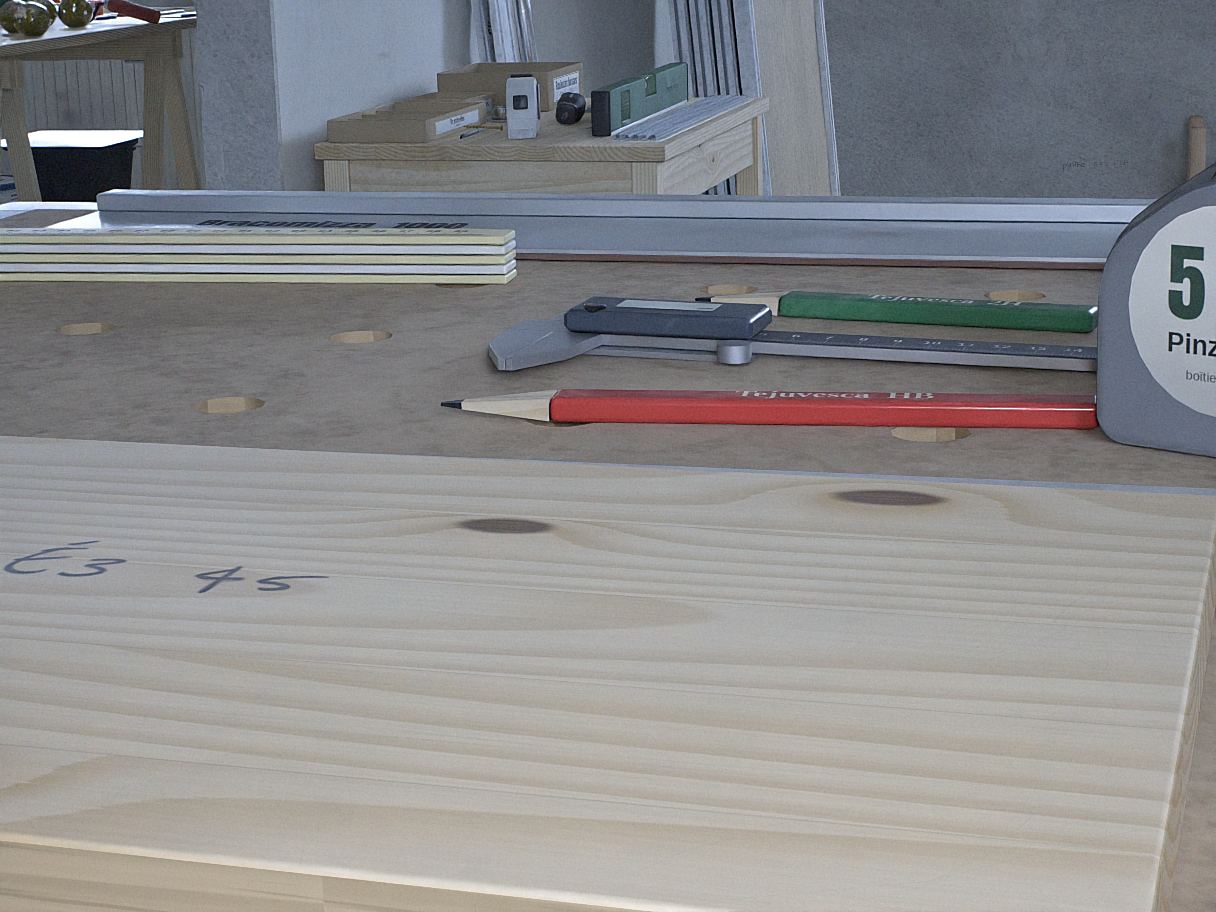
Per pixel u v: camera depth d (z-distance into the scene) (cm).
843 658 35.4
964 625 36.7
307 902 28.5
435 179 260.7
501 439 57.5
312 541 42.6
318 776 31.3
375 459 48.5
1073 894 27.0
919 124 570.1
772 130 380.7
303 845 29.0
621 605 38.3
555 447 56.5
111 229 83.3
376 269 80.4
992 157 567.0
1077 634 36.1
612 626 37.2
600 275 80.9
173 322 74.5
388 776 31.2
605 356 67.2
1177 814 31.3
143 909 29.2
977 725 32.4
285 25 261.6
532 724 33.0
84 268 82.6
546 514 43.9
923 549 40.9
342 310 75.7
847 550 41.0
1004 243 82.4
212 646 36.8
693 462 54.7
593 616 37.7
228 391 64.0
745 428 57.9
